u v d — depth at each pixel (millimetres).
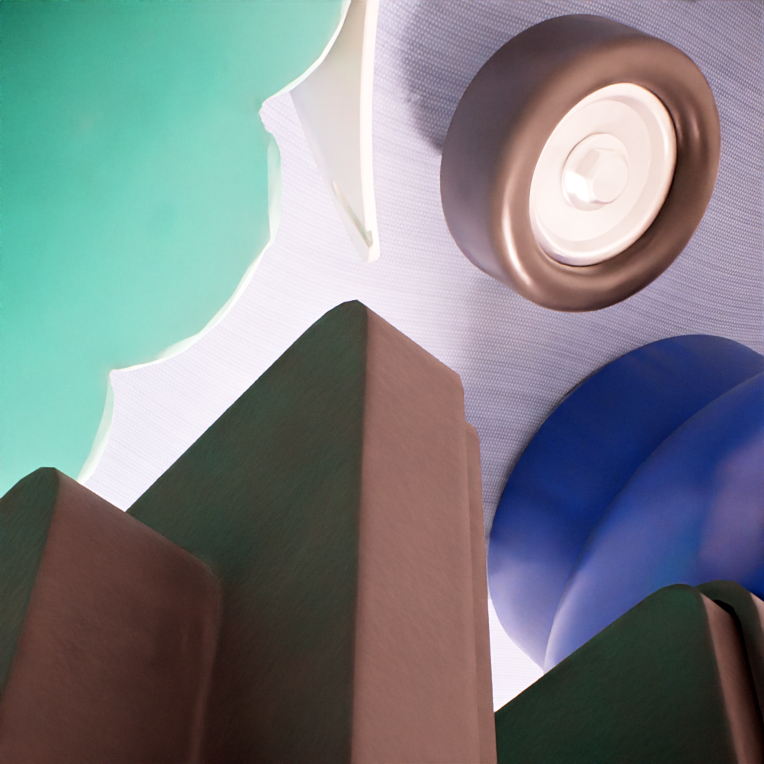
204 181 223
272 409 66
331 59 215
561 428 417
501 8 362
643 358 422
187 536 66
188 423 372
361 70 207
